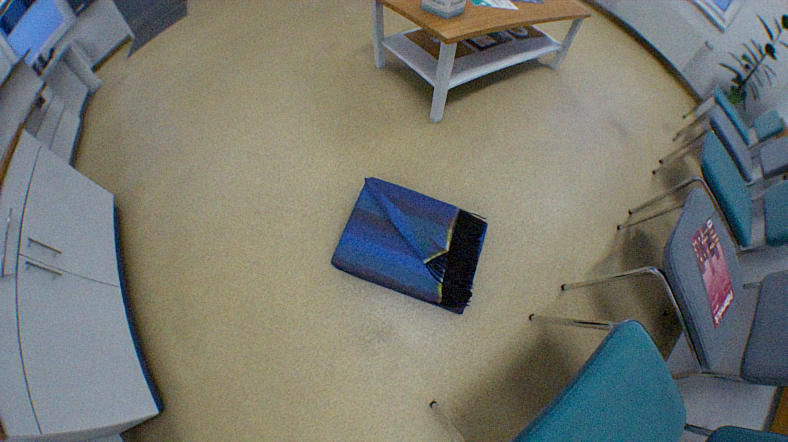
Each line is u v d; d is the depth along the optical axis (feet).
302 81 4.031
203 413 2.236
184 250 2.975
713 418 0.828
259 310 2.749
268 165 3.422
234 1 5.874
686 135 4.048
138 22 5.862
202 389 2.353
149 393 1.987
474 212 3.189
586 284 2.415
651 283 2.822
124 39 5.912
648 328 2.592
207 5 6.103
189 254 2.957
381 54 3.831
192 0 6.725
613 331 1.256
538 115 3.810
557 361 2.543
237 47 4.621
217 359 2.510
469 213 3.184
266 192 3.274
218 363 2.494
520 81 4.103
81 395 0.997
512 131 3.659
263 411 2.331
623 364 1.114
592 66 4.545
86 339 1.460
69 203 1.855
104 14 4.180
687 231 1.417
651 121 4.045
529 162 3.468
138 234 3.040
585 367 1.194
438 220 2.870
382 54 3.842
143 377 2.056
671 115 4.251
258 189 3.291
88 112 4.495
